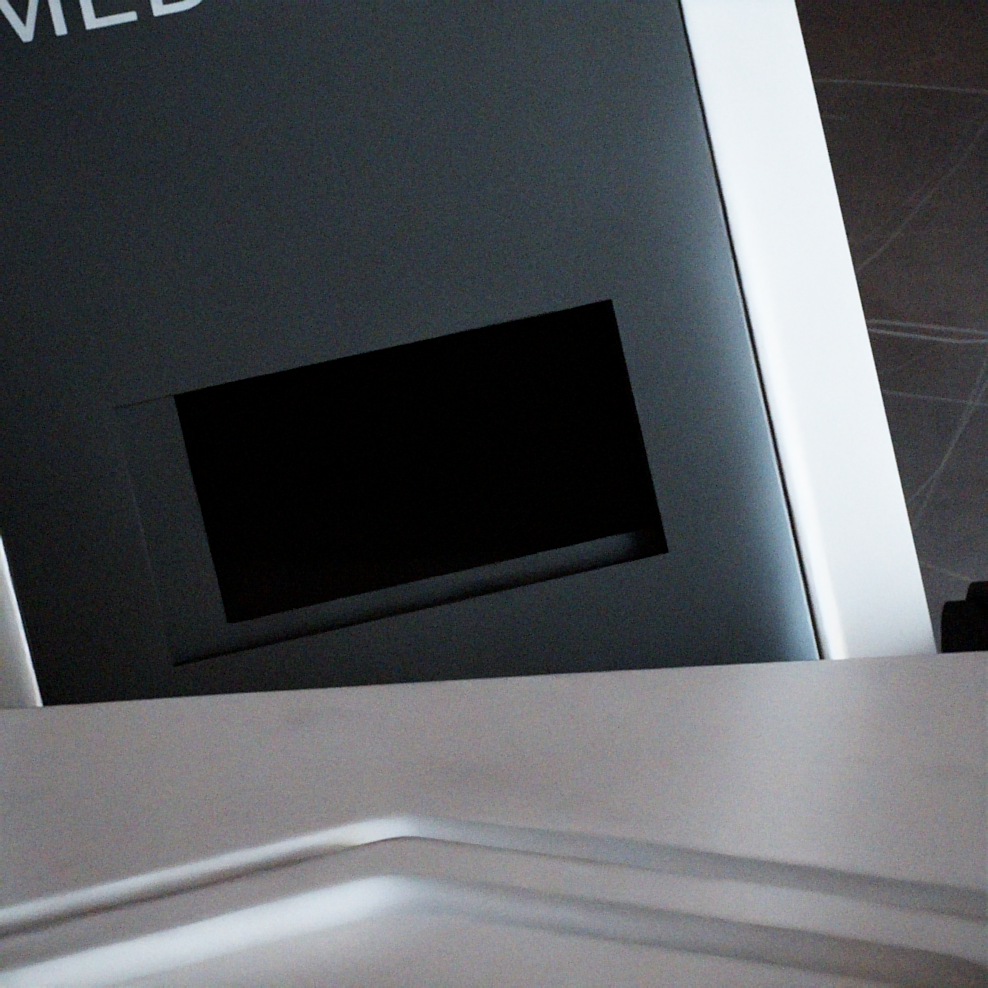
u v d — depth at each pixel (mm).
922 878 55
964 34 185
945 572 186
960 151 186
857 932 51
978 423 186
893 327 185
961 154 186
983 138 186
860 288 185
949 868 55
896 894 55
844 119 184
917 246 185
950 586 186
